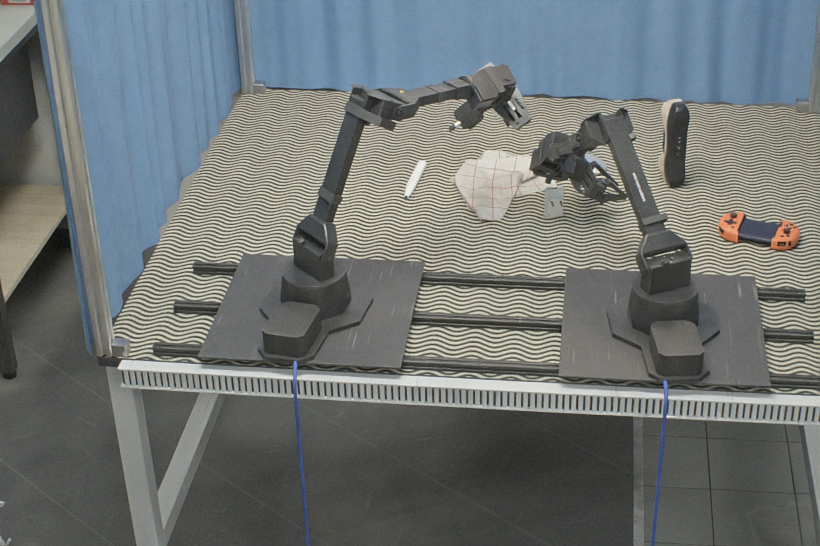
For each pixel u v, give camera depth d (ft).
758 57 11.677
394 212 10.396
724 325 8.875
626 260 9.746
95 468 11.605
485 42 11.886
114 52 9.048
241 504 11.191
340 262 9.102
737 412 8.408
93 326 8.765
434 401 8.623
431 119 11.742
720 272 9.586
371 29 11.950
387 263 9.609
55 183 14.341
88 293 8.641
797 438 11.742
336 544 10.773
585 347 8.704
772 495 11.131
